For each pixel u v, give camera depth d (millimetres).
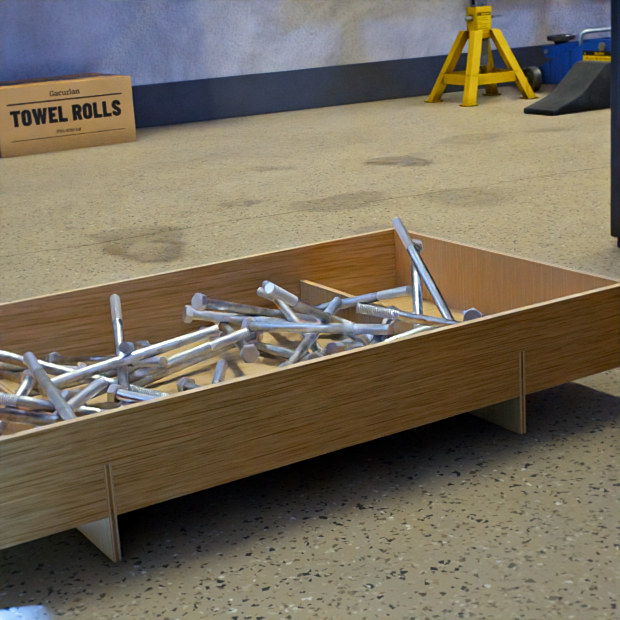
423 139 2415
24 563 727
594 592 651
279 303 1027
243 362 974
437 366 823
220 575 696
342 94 3136
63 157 2494
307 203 1816
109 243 1623
